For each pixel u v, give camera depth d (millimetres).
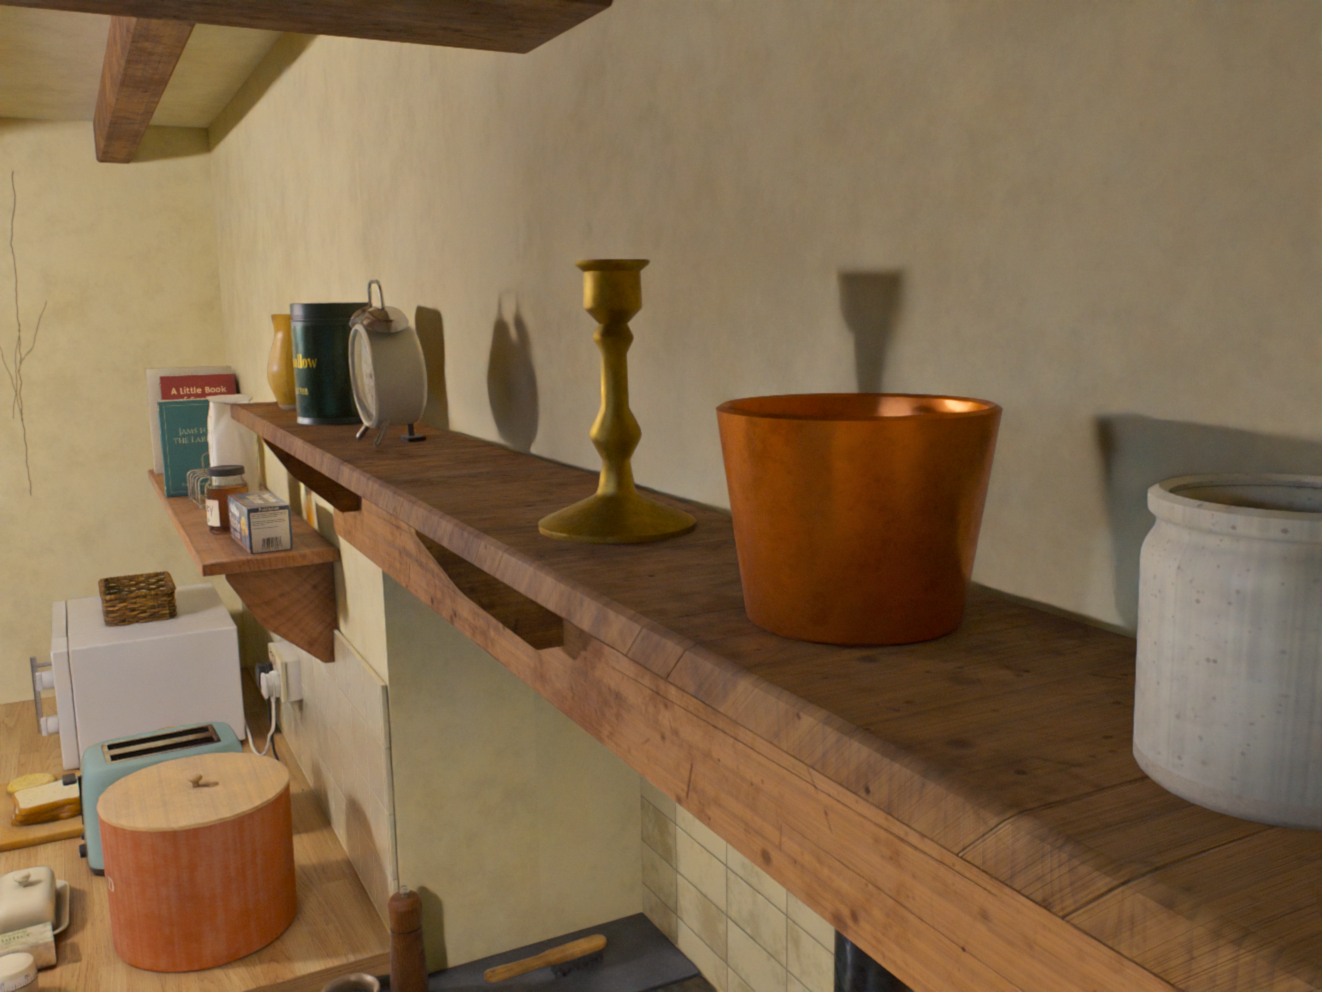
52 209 2676
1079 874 262
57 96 2371
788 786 653
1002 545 511
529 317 1001
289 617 1863
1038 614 456
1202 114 404
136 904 1617
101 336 2762
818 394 492
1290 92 375
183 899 1611
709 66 696
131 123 2150
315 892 1850
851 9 571
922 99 531
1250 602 264
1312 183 371
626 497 633
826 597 411
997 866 286
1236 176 395
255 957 1666
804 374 636
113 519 2832
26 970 1547
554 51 900
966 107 506
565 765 1769
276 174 2032
